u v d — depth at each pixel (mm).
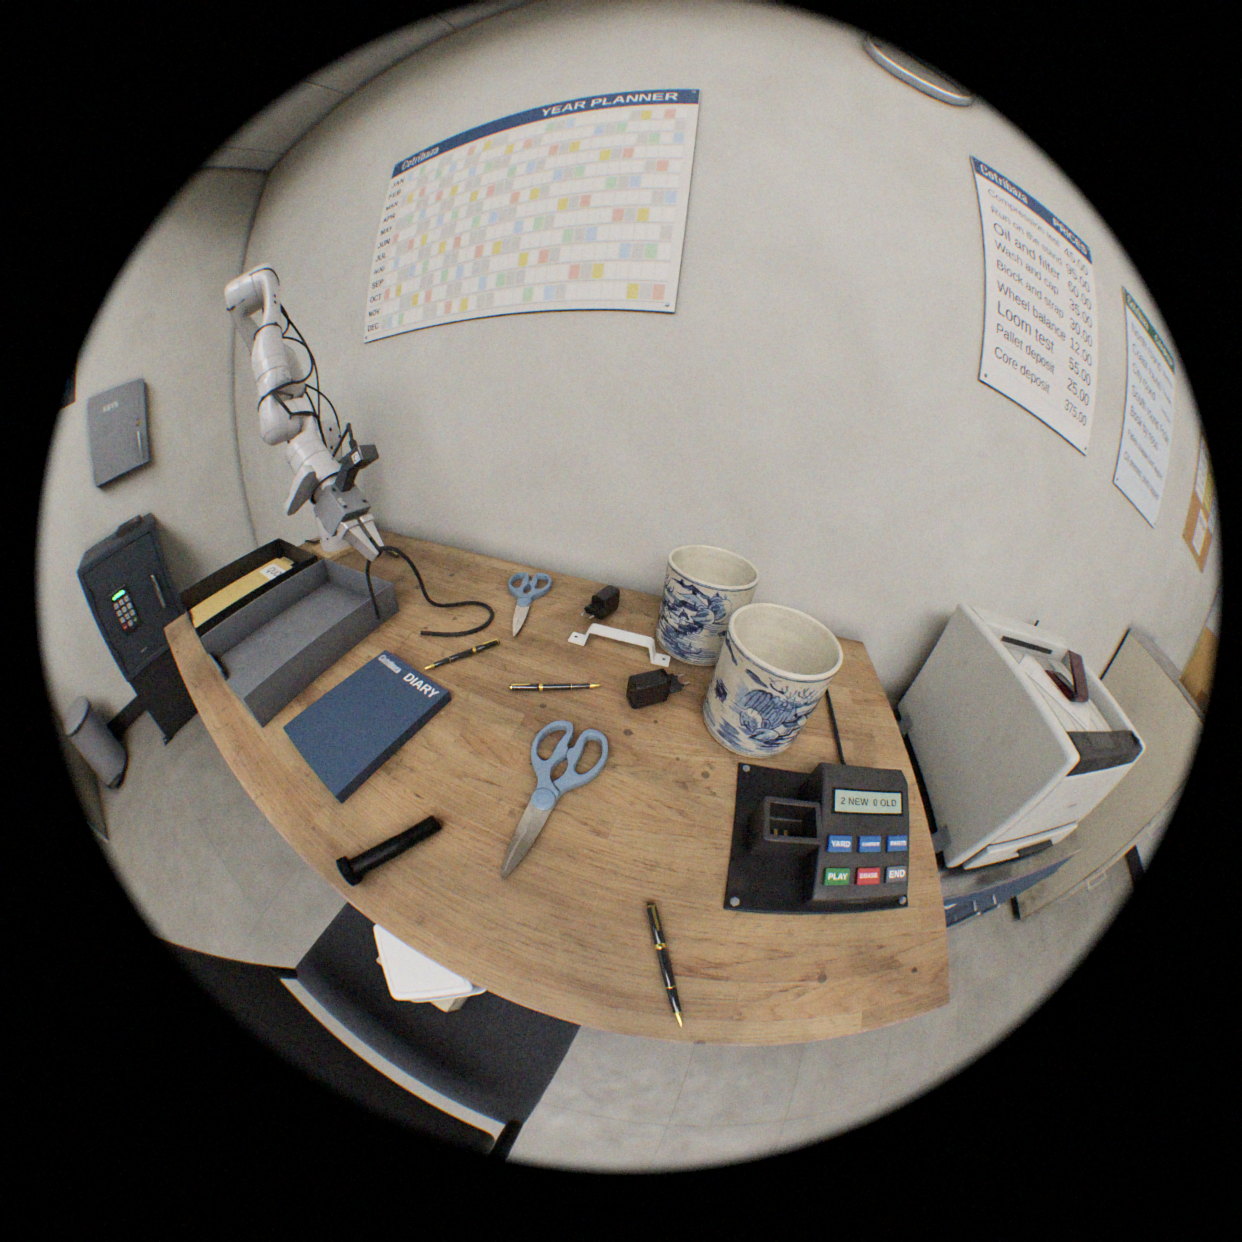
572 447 667
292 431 377
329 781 259
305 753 275
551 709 449
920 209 253
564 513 735
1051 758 191
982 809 281
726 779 376
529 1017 216
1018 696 296
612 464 663
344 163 335
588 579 791
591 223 443
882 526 568
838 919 205
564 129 322
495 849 270
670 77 207
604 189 400
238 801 559
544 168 384
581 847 288
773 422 551
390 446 776
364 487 864
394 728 350
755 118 246
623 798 346
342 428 794
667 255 452
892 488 532
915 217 268
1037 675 353
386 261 529
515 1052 155
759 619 466
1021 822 211
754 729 380
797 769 388
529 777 354
